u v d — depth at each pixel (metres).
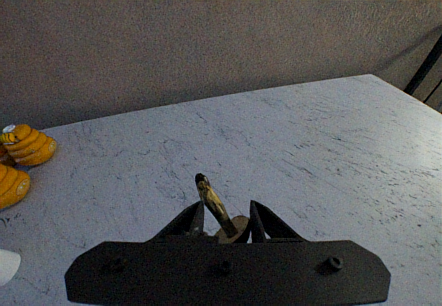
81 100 0.607
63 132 0.561
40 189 0.400
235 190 0.364
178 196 0.364
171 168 0.418
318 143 0.439
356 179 0.358
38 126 0.634
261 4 0.518
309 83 0.665
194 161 0.428
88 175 0.421
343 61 0.732
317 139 0.450
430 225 0.279
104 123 0.577
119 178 0.408
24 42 0.444
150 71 0.594
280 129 0.488
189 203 0.351
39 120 0.619
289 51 0.651
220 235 0.133
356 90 0.609
